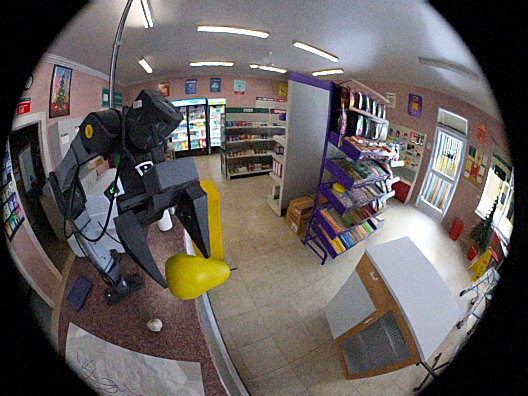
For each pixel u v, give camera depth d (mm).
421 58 926
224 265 220
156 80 4043
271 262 1728
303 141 2124
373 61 2073
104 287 358
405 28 558
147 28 1094
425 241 1741
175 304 399
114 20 497
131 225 129
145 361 191
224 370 483
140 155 181
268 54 2957
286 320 1117
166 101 181
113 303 320
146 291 413
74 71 844
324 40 1894
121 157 158
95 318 229
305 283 1468
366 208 1914
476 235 844
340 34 1510
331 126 1332
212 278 193
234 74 5078
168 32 1452
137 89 3864
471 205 1205
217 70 4550
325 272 1574
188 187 201
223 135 3484
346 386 435
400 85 2393
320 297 1304
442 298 296
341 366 633
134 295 383
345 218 1651
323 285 1427
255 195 3082
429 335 182
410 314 330
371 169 1508
